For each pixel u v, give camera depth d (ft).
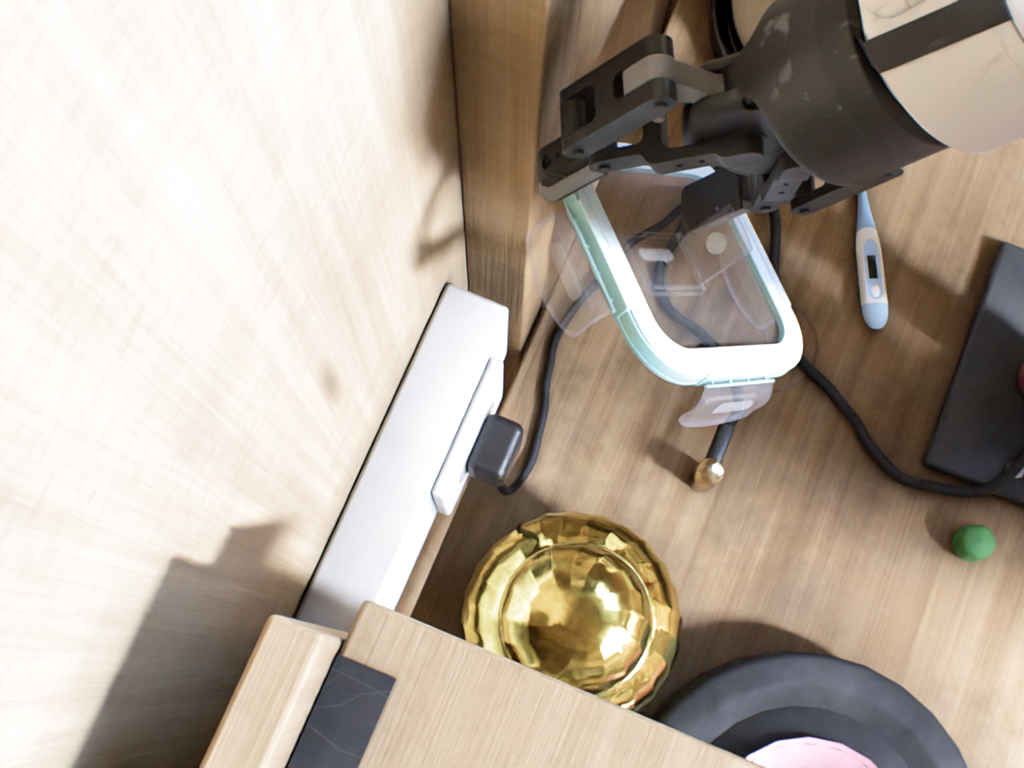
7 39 0.648
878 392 2.963
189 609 1.473
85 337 0.888
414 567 3.978
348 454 2.065
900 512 2.908
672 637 2.510
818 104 1.401
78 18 0.707
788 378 2.956
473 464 2.342
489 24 1.506
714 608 2.835
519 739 1.363
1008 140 1.353
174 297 1.023
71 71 0.723
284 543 1.852
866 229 3.009
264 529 1.686
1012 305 2.987
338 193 1.373
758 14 2.874
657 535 2.861
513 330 2.793
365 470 2.224
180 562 1.355
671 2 4.705
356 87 1.278
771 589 2.852
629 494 2.876
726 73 1.492
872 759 2.629
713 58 3.111
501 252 2.307
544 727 1.367
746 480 2.900
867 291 2.972
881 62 1.295
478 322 2.292
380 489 2.219
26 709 1.076
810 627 2.840
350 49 1.209
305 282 1.388
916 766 2.659
